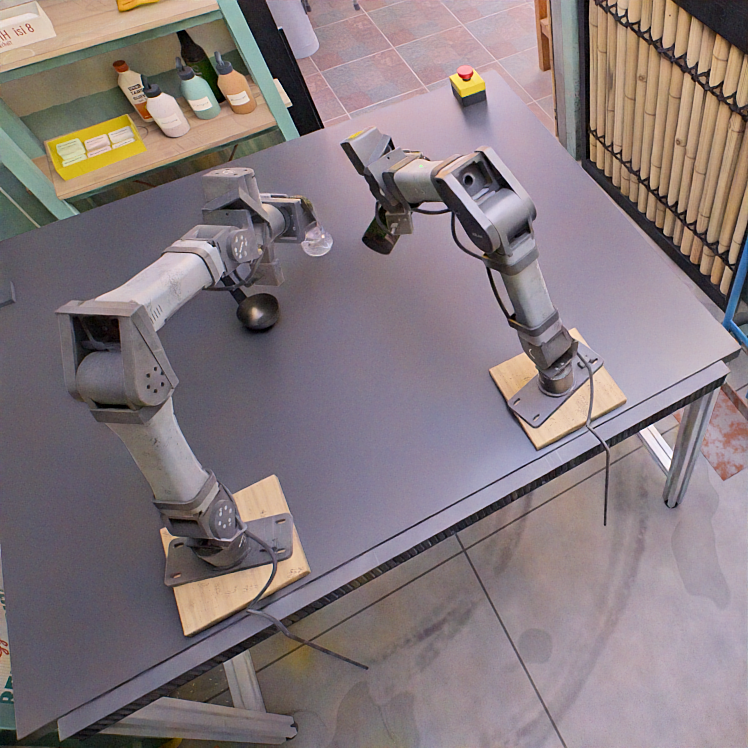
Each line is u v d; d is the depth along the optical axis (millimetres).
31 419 1167
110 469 1110
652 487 2011
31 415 1171
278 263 1075
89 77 1661
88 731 916
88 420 1164
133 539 1042
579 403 1150
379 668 1738
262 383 1202
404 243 1393
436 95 1680
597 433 1139
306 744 1643
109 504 1076
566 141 2841
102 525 1056
